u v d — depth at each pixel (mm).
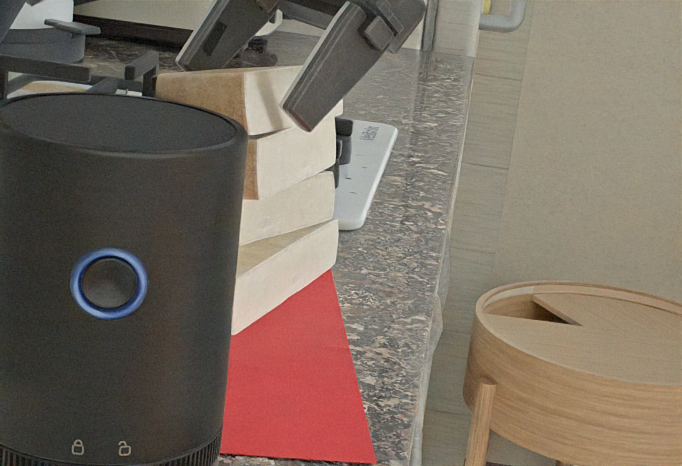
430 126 1157
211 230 334
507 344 1970
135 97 374
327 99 669
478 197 2362
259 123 640
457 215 2375
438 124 1168
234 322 651
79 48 1240
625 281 2370
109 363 330
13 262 328
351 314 705
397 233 850
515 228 2369
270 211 710
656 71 2271
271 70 656
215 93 631
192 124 352
